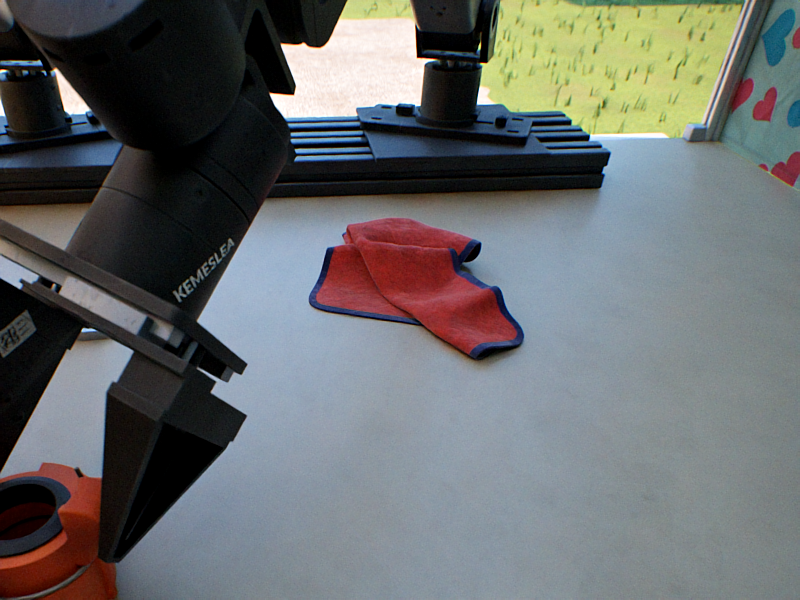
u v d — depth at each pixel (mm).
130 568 357
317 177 737
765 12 783
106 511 280
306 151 739
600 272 606
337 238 664
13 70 699
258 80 270
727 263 617
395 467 414
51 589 303
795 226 677
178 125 236
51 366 328
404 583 348
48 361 325
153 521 302
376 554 363
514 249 642
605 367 493
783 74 763
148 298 247
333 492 399
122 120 232
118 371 494
